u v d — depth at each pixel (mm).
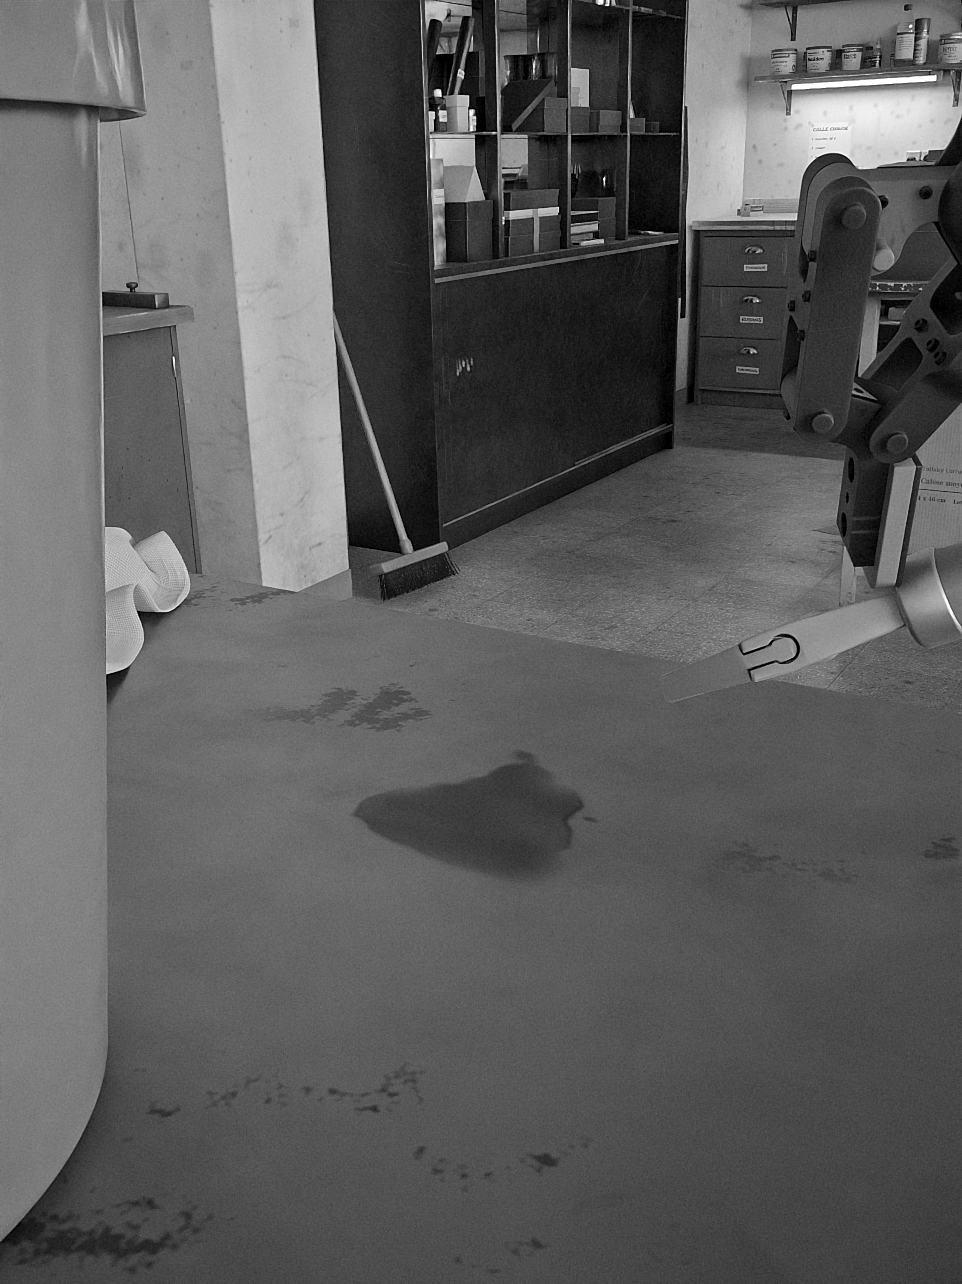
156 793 510
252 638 676
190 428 3224
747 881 438
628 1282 284
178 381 2880
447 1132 328
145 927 420
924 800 489
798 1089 340
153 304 2779
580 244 4386
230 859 460
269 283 3098
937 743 536
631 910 422
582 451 4679
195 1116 336
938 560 331
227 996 384
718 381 6106
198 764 534
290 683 615
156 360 2813
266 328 3115
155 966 400
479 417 3974
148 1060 358
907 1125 327
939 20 5752
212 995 385
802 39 6069
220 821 487
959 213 273
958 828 468
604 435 4814
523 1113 334
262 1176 316
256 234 3033
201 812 494
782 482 4717
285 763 533
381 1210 305
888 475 313
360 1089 344
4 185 224
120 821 489
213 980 392
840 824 473
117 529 740
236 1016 375
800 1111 333
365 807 495
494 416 4051
